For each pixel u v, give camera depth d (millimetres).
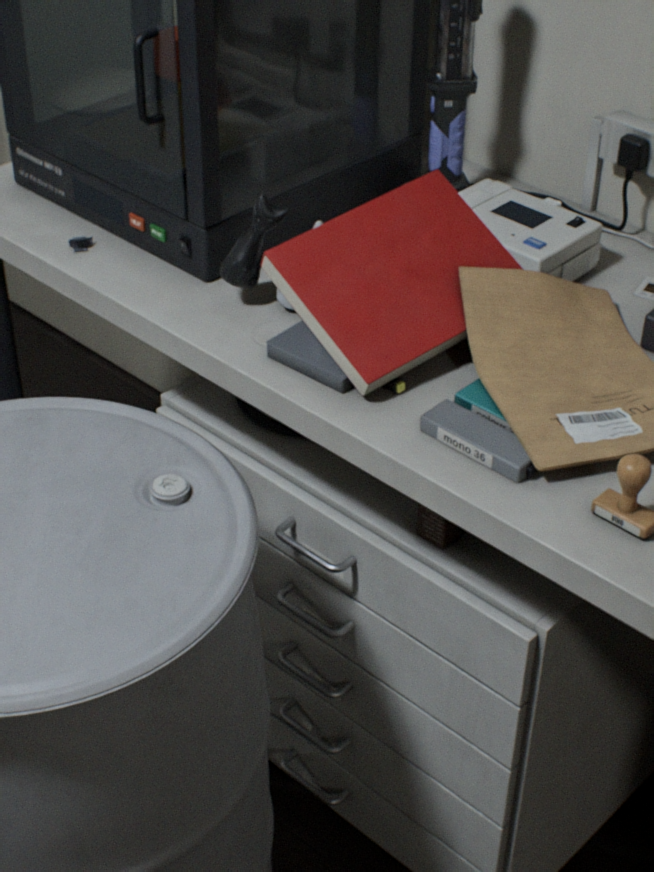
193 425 1700
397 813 1744
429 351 1426
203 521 1333
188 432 1450
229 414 1704
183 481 1376
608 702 1646
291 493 1593
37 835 1234
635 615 1190
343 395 1426
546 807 1643
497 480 1311
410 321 1436
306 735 1753
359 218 1489
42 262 1663
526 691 1453
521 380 1415
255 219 1495
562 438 1326
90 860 1272
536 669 1437
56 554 1292
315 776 1858
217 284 1612
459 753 1581
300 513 1597
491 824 1599
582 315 1514
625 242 1707
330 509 1568
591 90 1703
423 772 1658
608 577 1199
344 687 1676
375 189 1774
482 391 1399
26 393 2784
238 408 1714
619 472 1221
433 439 1364
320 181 1684
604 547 1232
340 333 1410
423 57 1731
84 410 1490
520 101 1791
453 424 1351
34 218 1747
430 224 1505
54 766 1195
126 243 1693
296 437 1665
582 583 1222
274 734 1889
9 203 1781
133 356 2792
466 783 1598
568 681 1509
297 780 1826
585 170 1765
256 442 1656
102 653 1186
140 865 1307
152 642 1200
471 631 1460
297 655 1747
